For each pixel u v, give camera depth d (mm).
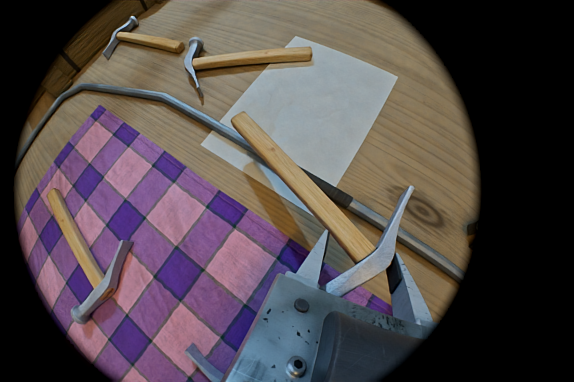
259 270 257
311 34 373
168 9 482
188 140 334
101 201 322
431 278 222
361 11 382
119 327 256
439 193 251
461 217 236
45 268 301
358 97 314
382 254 146
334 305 82
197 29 428
